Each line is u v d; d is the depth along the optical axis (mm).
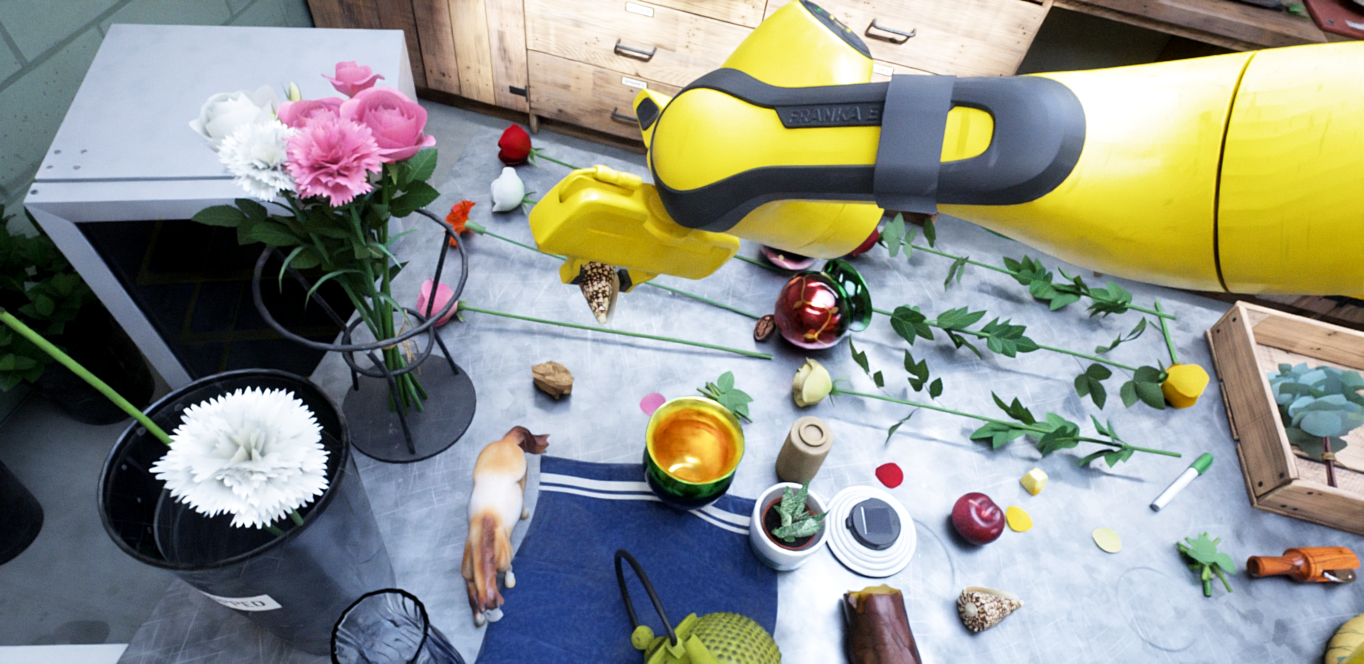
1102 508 912
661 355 961
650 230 624
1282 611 861
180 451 333
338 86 608
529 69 2334
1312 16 1854
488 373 910
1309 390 983
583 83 2330
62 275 1391
